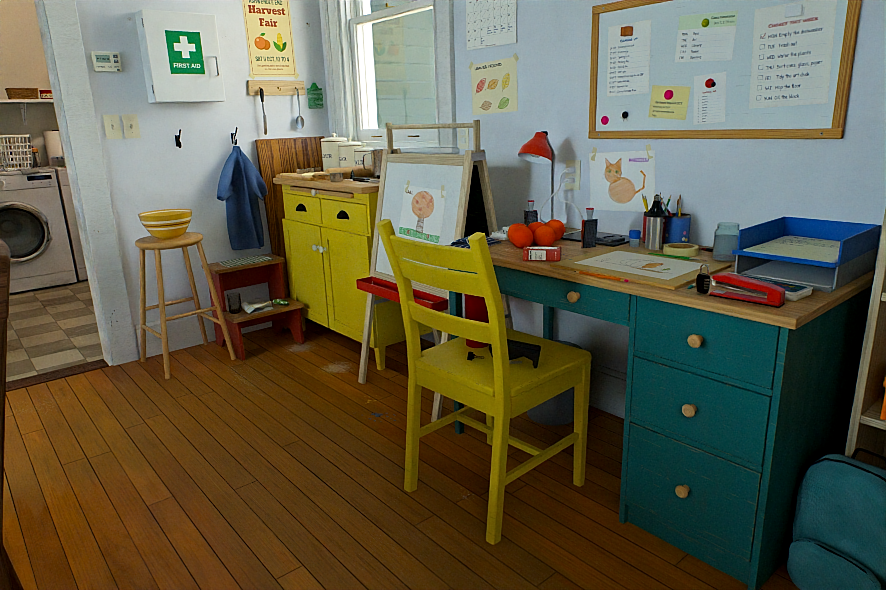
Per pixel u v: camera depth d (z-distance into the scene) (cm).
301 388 284.7
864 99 164.1
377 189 278.5
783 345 136.4
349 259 299.3
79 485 212.4
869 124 164.3
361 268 292.4
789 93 176.6
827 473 149.1
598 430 237.4
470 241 149.7
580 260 187.2
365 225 283.7
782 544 161.3
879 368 156.3
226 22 325.5
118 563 173.3
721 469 154.0
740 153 191.7
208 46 310.2
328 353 327.1
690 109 199.9
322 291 326.0
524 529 181.8
